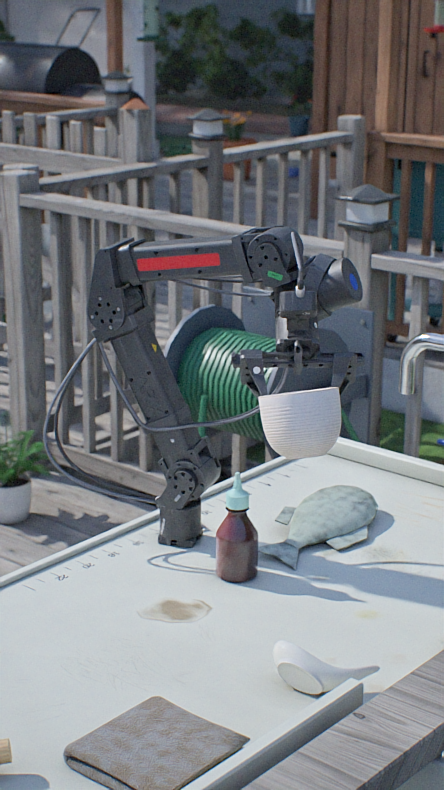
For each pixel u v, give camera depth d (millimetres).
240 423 3578
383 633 1763
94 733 1489
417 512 2141
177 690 1625
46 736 1528
